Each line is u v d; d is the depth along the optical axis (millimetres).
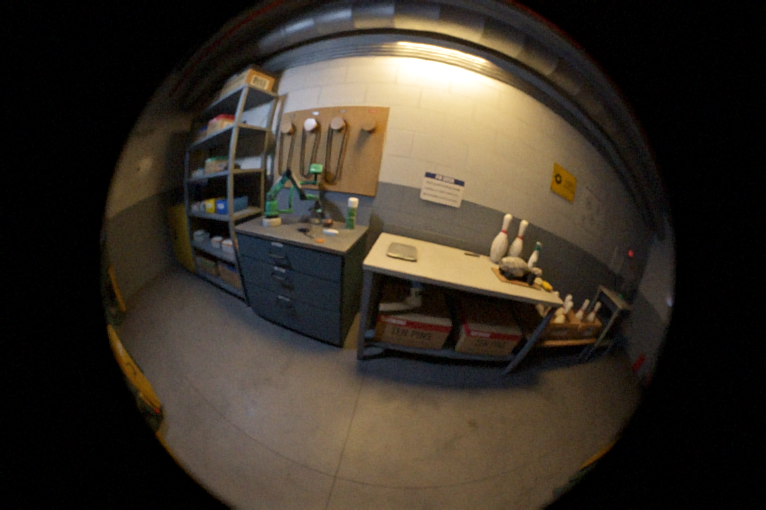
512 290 876
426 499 336
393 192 1274
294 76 883
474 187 1167
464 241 1323
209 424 368
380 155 1159
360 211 1364
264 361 1018
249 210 1290
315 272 1024
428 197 1247
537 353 1416
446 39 611
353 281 1298
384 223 1358
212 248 1286
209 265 1404
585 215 998
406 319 1110
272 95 896
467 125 982
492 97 828
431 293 1426
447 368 1290
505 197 1149
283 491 237
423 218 1321
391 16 366
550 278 1330
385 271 886
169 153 803
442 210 1276
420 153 1130
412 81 885
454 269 997
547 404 815
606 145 545
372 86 936
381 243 1171
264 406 716
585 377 906
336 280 1024
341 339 1260
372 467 548
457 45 629
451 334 1370
